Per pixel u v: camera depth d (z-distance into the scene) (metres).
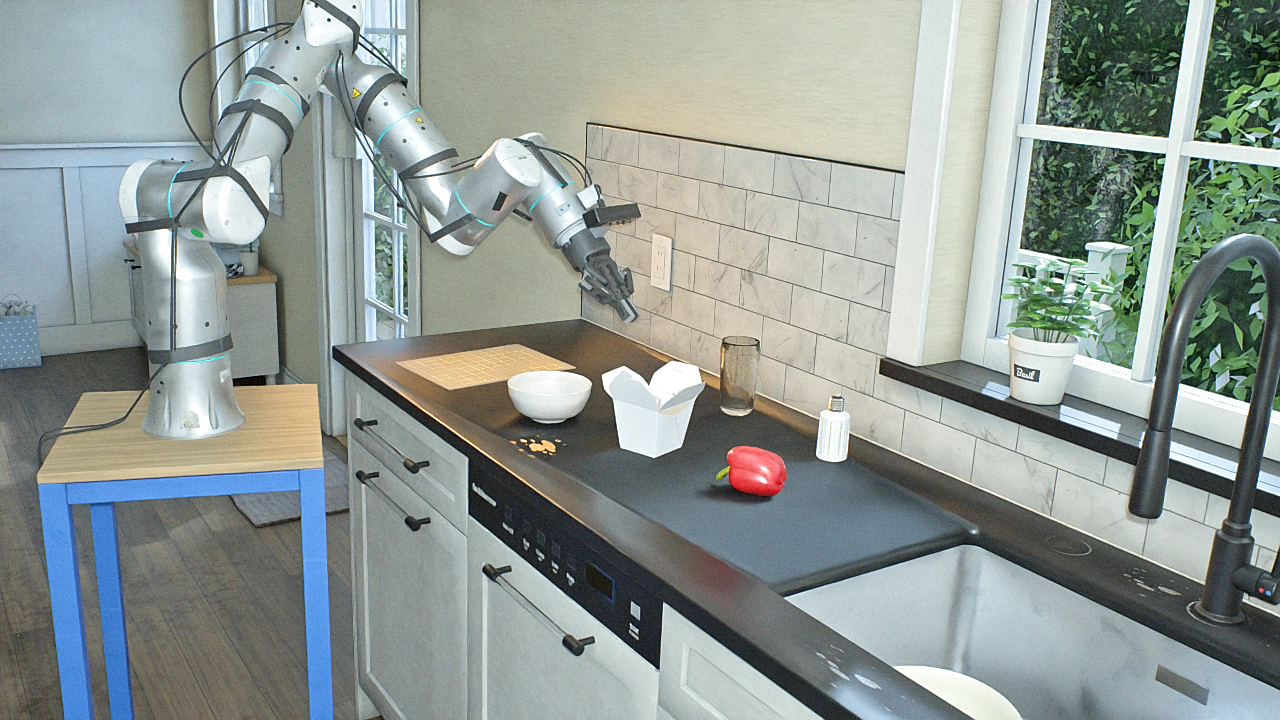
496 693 2.012
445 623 2.177
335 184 4.337
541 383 2.107
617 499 1.701
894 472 1.859
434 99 3.403
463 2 3.168
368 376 2.290
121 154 5.479
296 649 3.002
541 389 2.106
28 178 5.294
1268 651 1.331
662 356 2.490
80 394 4.968
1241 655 1.339
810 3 2.013
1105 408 1.704
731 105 2.232
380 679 2.546
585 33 2.651
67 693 1.714
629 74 2.518
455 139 3.311
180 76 5.553
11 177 5.254
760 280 2.207
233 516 3.800
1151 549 1.561
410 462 2.110
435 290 3.558
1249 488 1.357
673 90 2.387
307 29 1.852
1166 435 1.217
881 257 1.930
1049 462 1.688
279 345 5.111
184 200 1.682
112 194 5.513
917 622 1.654
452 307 3.463
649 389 1.969
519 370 2.331
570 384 2.102
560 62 2.762
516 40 2.935
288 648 3.004
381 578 2.460
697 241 2.364
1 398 4.869
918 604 1.646
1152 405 1.220
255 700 2.763
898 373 1.896
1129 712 1.478
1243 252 1.212
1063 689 1.562
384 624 2.479
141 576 3.357
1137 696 1.466
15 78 5.166
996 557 1.641
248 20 5.401
